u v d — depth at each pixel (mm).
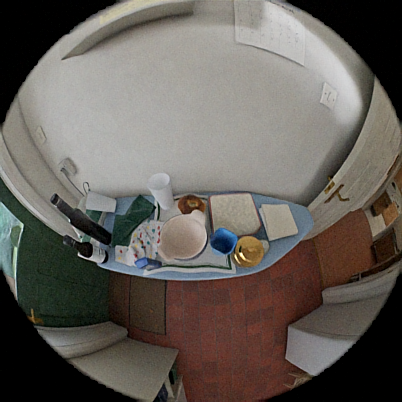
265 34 75
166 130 331
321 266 902
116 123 280
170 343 581
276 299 816
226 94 249
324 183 552
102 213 463
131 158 399
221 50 145
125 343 414
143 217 441
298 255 1062
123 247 377
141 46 111
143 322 704
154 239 394
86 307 455
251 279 991
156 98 246
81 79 115
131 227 422
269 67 164
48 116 130
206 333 674
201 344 588
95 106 210
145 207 482
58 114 156
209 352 516
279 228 398
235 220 437
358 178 277
